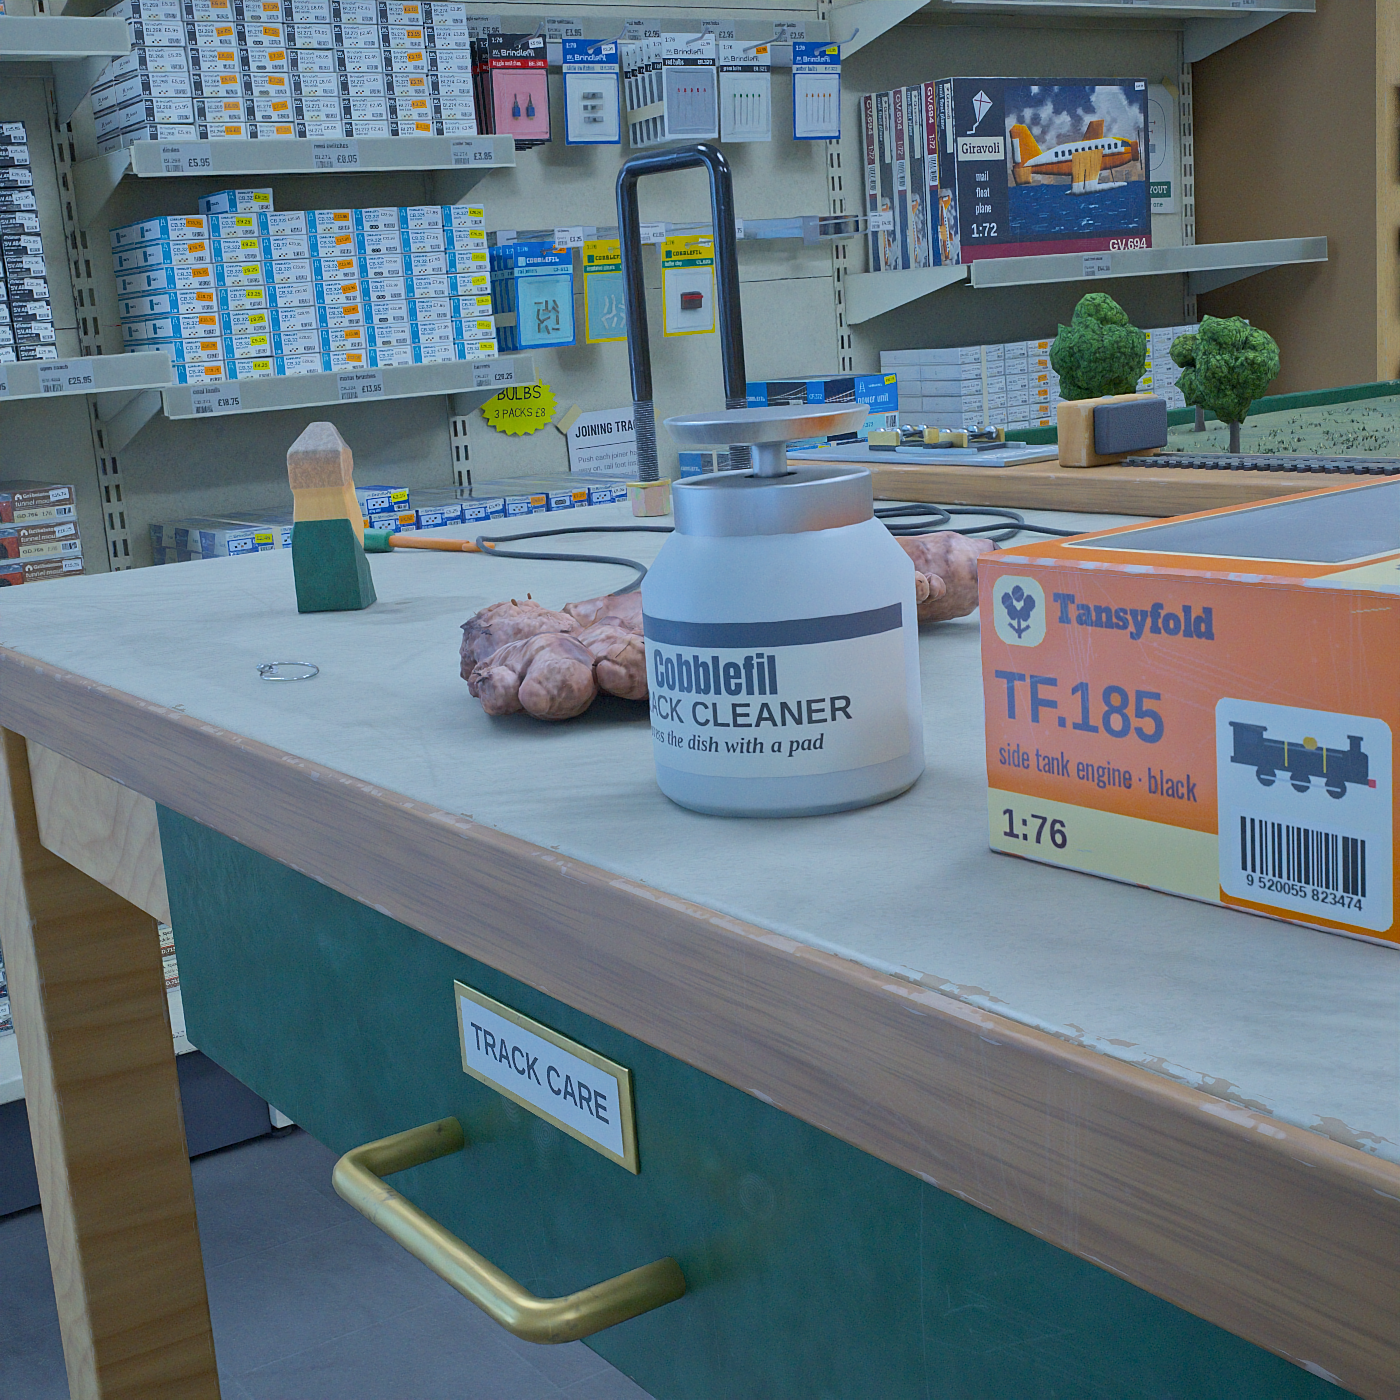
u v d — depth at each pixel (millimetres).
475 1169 488
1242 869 337
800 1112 343
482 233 2517
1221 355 1057
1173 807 347
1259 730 329
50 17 2102
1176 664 341
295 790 518
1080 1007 302
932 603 631
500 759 502
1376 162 3215
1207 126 3488
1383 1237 240
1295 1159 250
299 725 566
